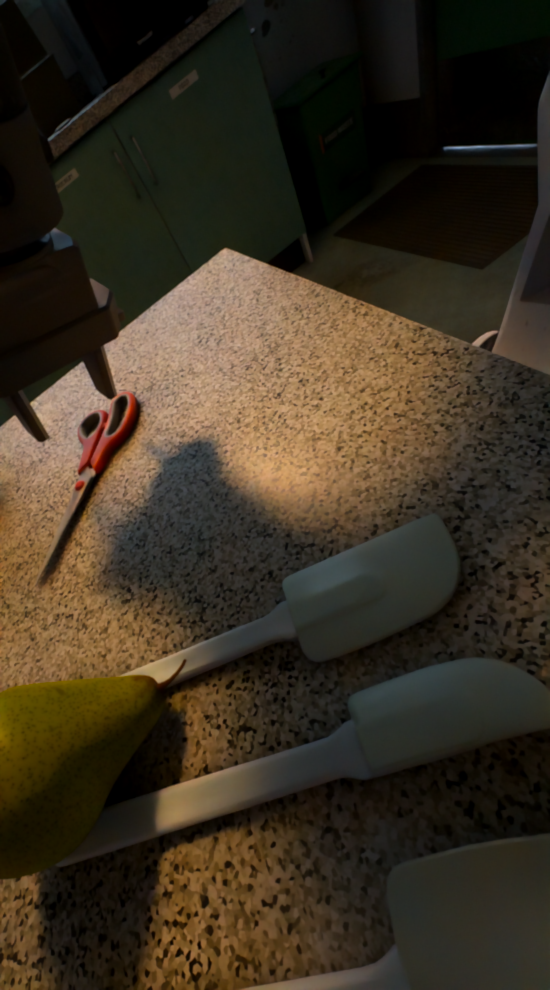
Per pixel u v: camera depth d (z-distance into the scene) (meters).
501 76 1.548
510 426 0.202
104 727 0.167
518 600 0.160
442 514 0.193
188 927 0.150
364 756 0.147
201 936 0.147
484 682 0.142
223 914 0.147
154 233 1.535
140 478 0.321
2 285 0.201
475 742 0.133
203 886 0.155
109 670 0.231
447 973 0.108
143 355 0.445
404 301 1.452
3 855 0.136
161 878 0.163
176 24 1.277
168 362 0.409
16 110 0.160
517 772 0.133
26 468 0.423
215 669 0.202
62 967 0.161
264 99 1.431
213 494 0.272
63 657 0.253
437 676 0.150
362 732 0.148
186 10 1.268
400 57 1.772
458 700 0.141
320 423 0.263
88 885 0.174
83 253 1.471
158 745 0.194
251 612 0.210
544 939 0.105
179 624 0.227
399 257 1.617
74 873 0.179
